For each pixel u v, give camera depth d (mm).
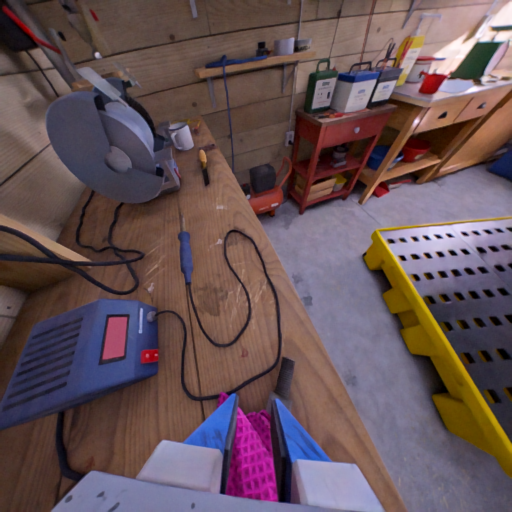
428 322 730
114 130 252
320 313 1073
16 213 324
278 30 747
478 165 1815
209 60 752
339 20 786
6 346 246
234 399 73
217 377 199
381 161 1354
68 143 233
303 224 1527
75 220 429
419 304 771
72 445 172
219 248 313
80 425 182
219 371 202
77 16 394
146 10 580
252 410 178
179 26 639
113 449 168
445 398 706
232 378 197
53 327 164
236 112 975
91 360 145
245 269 282
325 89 901
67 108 205
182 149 596
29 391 132
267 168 1172
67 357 146
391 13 826
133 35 615
